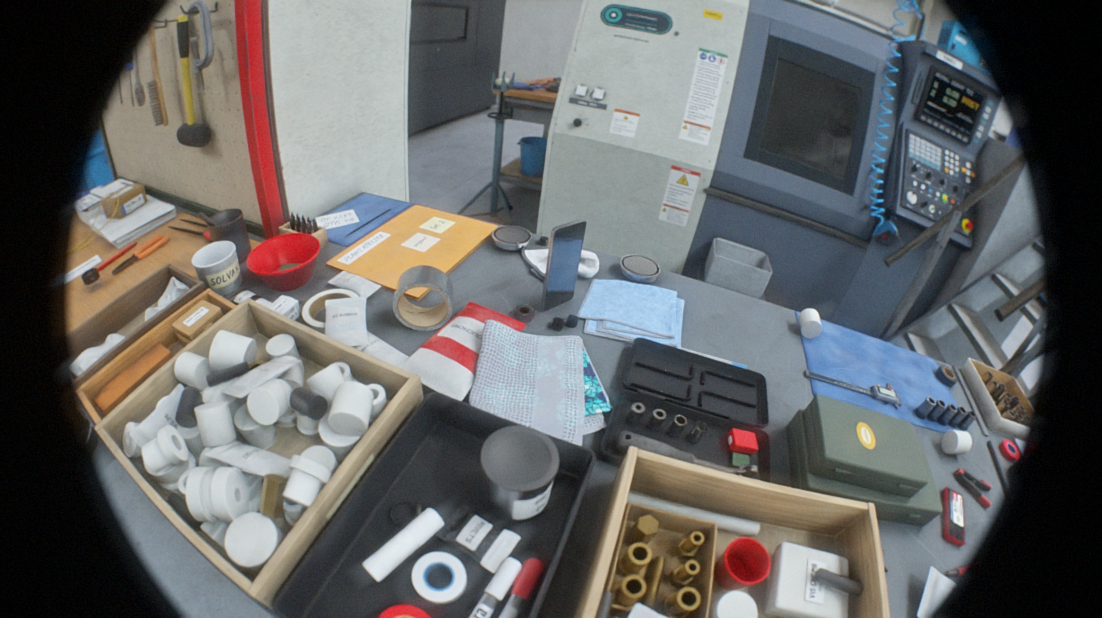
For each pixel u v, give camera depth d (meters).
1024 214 1.209
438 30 5.352
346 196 1.021
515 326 0.657
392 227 0.905
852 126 1.895
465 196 3.197
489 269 0.826
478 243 0.889
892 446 0.445
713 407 0.593
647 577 0.376
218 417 0.373
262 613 0.811
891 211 1.597
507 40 8.393
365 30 0.845
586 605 0.292
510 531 0.413
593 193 2.161
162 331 0.497
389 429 0.445
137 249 0.702
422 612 0.310
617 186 2.097
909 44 1.452
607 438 0.528
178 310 0.528
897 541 0.405
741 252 2.019
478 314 0.652
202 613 0.739
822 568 0.340
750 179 1.871
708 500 0.438
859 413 0.494
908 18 5.252
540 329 0.699
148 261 0.694
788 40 1.668
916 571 0.363
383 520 0.397
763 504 0.416
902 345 1.641
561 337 0.671
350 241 0.849
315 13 0.683
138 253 0.703
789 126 2.363
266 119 0.685
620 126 1.956
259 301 0.624
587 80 1.949
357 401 0.414
